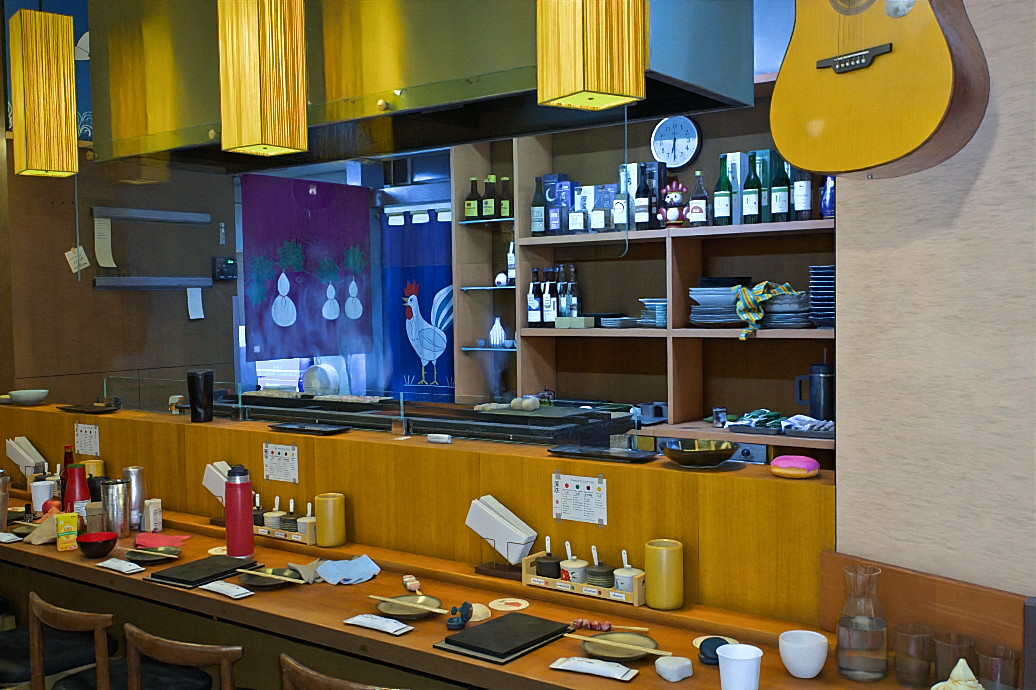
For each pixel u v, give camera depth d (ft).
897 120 5.785
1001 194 5.876
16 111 12.322
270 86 9.760
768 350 15.243
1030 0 5.694
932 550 6.331
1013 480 5.887
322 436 9.913
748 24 9.860
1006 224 5.859
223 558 9.283
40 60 12.100
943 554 6.271
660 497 7.703
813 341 14.832
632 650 6.773
